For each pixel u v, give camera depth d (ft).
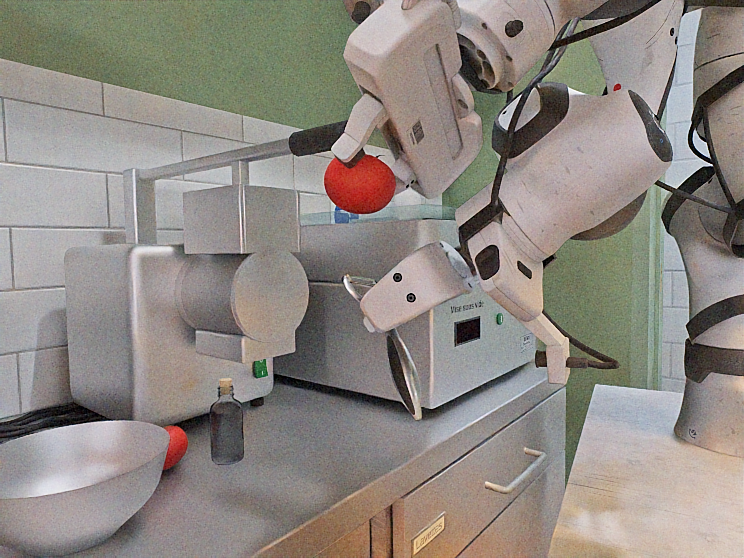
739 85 2.119
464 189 5.899
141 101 3.081
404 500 1.970
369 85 1.123
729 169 2.105
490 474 2.571
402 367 1.678
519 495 2.885
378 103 1.186
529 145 1.469
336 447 2.132
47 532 1.284
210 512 1.622
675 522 1.659
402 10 1.069
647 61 1.793
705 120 2.182
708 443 2.236
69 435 1.739
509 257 1.385
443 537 2.213
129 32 3.034
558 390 3.395
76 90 2.795
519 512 2.885
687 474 2.000
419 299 1.393
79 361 2.511
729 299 2.183
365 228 2.645
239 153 2.170
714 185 2.197
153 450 1.714
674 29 1.769
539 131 1.451
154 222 2.830
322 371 2.910
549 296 5.334
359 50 1.061
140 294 2.154
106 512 1.354
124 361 2.195
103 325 2.311
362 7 1.507
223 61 3.550
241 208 1.991
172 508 1.651
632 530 1.617
